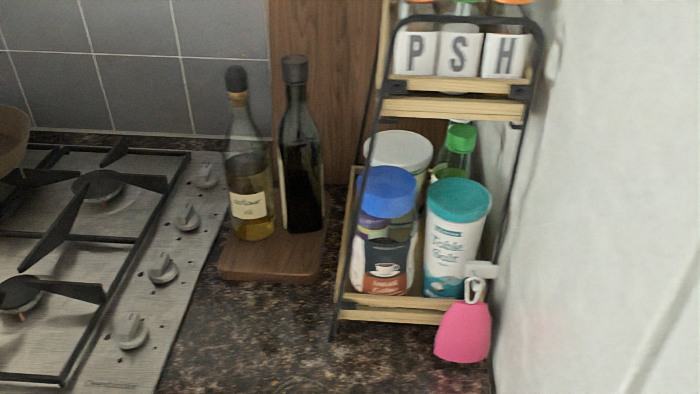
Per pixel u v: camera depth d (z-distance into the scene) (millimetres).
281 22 826
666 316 276
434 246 612
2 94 1028
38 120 1056
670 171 272
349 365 645
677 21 273
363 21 817
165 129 1047
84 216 845
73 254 780
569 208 416
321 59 844
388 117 872
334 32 827
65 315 692
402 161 730
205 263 773
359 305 670
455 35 469
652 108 294
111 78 992
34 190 900
